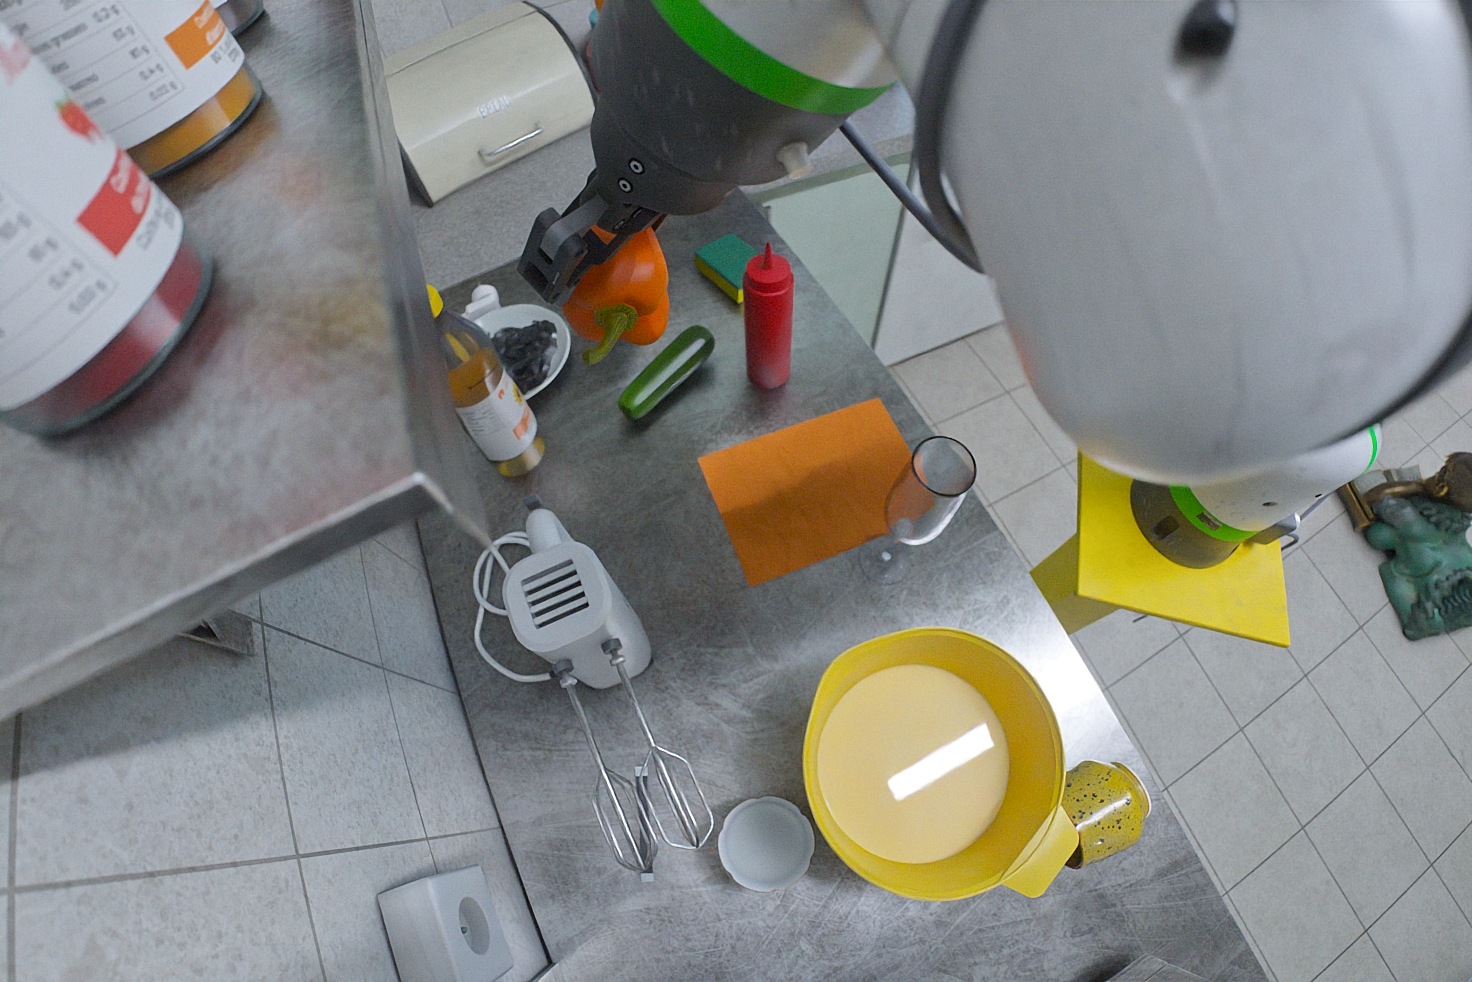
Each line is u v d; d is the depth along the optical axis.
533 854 0.527
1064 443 1.690
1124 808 0.427
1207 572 0.609
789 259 0.832
